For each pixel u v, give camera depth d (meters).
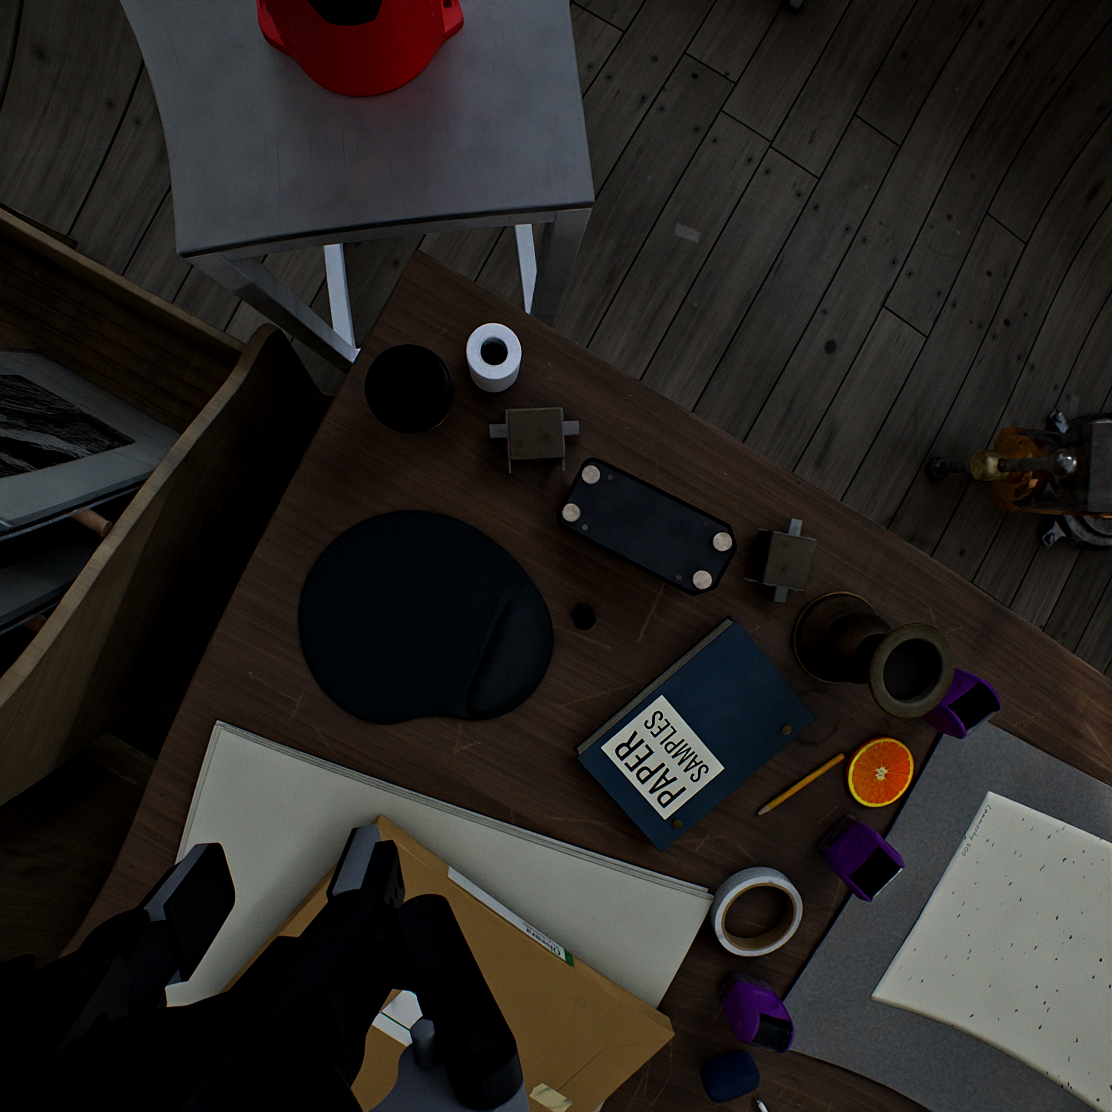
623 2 1.427
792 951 0.702
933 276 1.575
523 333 0.606
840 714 0.679
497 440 0.613
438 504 0.613
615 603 0.641
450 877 0.619
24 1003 0.124
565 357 0.613
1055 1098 0.752
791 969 0.705
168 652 0.926
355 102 0.588
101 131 1.333
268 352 0.754
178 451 0.682
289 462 1.038
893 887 0.702
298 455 1.064
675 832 0.645
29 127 1.323
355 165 0.595
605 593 0.639
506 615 0.617
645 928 0.670
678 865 0.675
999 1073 0.744
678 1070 0.703
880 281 1.561
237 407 0.751
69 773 1.128
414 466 0.607
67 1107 0.110
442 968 0.127
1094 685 0.716
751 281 1.527
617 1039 0.652
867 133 1.523
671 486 0.636
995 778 0.704
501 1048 0.104
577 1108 0.656
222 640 0.602
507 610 0.618
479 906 0.620
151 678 0.903
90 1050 0.117
